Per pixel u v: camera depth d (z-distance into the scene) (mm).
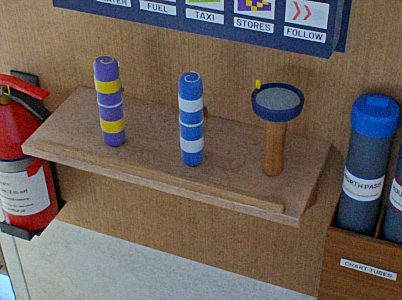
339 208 1097
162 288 1523
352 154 1009
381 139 971
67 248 1572
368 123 953
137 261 1499
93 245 1526
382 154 991
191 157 1033
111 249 1509
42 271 1672
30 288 1742
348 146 1023
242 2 938
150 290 1545
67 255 1589
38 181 1299
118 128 1063
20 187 1286
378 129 955
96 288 1625
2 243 1656
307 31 926
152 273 1504
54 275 1662
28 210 1324
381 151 986
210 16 971
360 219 1070
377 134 960
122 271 1543
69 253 1581
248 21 952
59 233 1549
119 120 1056
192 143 1015
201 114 994
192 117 986
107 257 1533
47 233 1567
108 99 1026
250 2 933
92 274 1596
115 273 1558
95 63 1000
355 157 1006
